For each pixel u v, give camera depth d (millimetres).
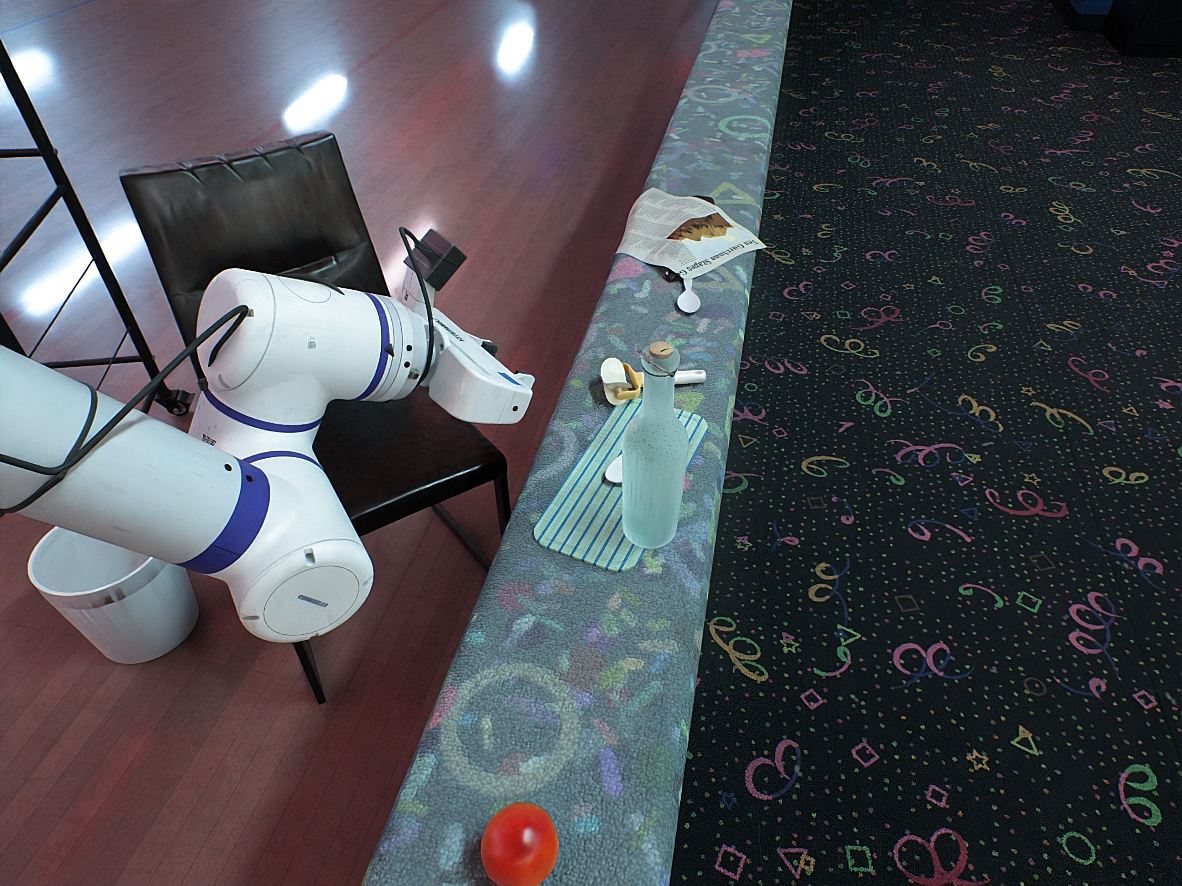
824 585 1912
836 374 2535
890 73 4691
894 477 2187
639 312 1174
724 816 1510
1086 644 1795
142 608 1651
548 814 633
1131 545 2009
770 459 2241
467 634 765
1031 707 1680
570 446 954
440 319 852
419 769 662
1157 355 2605
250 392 651
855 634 1810
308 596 597
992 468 2214
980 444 2288
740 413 2392
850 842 1477
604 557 822
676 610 777
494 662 734
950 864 1452
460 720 692
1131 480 2180
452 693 713
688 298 1197
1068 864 1455
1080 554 1987
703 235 1317
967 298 2868
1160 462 2232
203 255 1505
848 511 2092
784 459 2241
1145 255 3087
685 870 1440
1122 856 1467
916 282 2952
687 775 1568
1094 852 1471
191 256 1497
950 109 4253
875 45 5090
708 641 1795
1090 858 1463
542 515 866
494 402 747
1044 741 1625
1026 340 2672
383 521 1469
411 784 655
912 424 2353
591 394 1029
